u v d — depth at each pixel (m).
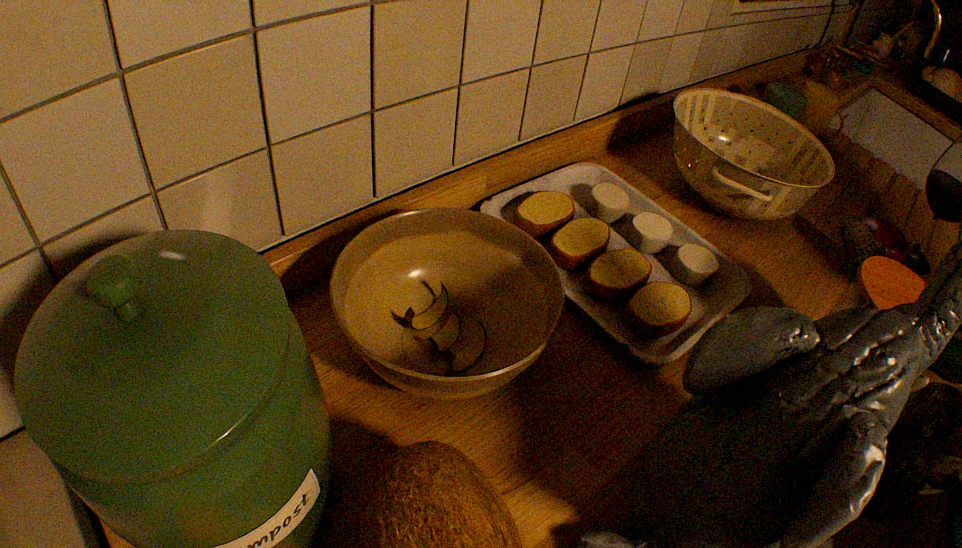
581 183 0.699
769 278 0.621
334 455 0.408
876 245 0.604
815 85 0.891
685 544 0.324
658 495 0.341
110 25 0.273
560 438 0.445
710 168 0.619
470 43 0.503
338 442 0.417
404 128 0.516
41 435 0.186
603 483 0.419
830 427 0.264
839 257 0.675
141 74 0.307
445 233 0.511
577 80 0.659
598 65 0.667
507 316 0.502
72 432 0.187
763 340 0.290
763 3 0.913
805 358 0.284
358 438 0.422
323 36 0.392
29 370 0.202
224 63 0.348
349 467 0.403
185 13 0.303
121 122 0.316
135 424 0.195
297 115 0.422
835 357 0.270
